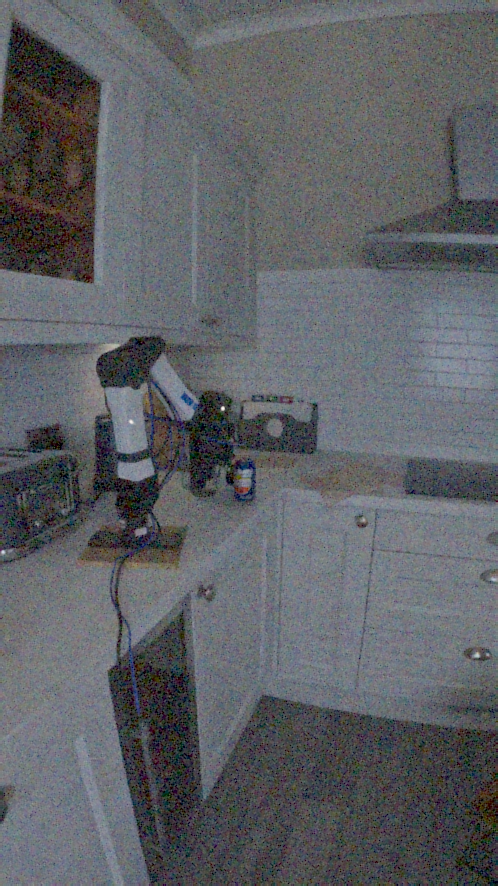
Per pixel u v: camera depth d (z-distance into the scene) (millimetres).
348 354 1946
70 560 929
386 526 1409
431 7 1444
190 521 1177
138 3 1404
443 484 1490
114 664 690
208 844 1085
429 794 1221
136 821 767
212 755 1135
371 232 1365
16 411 1230
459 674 1422
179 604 899
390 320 1855
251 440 2050
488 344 1732
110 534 1014
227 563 1134
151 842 819
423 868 965
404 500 1353
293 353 2030
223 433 1167
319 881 961
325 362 1989
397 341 1863
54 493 1022
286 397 2009
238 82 1832
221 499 1359
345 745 1473
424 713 1539
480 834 1043
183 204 1352
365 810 1188
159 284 1281
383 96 1641
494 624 1341
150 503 967
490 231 1252
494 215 1344
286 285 1975
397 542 1406
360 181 1769
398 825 1120
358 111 1694
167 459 1683
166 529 1079
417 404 1887
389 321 1857
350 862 1013
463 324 1751
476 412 1805
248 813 1198
